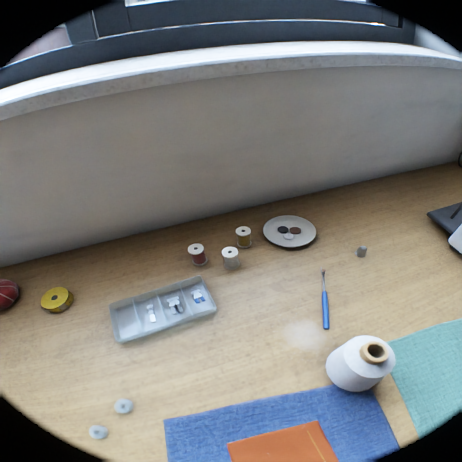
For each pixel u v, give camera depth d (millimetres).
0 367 335
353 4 431
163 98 352
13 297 415
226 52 366
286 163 522
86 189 426
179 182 477
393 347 343
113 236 530
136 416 294
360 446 254
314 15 441
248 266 465
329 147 523
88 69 355
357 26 468
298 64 341
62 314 407
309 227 521
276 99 406
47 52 354
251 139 452
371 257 465
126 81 295
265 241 508
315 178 584
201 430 281
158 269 470
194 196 515
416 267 442
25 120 310
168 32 396
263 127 440
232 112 402
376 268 447
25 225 437
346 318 382
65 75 339
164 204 507
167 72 302
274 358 345
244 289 430
